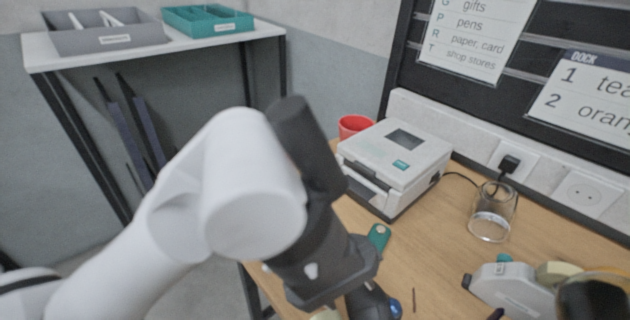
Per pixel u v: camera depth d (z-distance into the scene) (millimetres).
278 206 166
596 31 512
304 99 197
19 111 1096
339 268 292
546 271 414
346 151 645
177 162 239
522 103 639
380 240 571
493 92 676
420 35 761
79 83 1169
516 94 641
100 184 1017
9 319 225
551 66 577
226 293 1389
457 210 683
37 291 247
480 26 644
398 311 454
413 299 500
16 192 1218
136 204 1608
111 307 218
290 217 175
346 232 283
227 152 187
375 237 576
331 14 1035
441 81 764
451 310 491
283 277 257
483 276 477
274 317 1307
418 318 478
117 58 864
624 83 509
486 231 595
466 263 567
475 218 592
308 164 214
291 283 264
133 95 1014
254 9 1414
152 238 204
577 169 586
